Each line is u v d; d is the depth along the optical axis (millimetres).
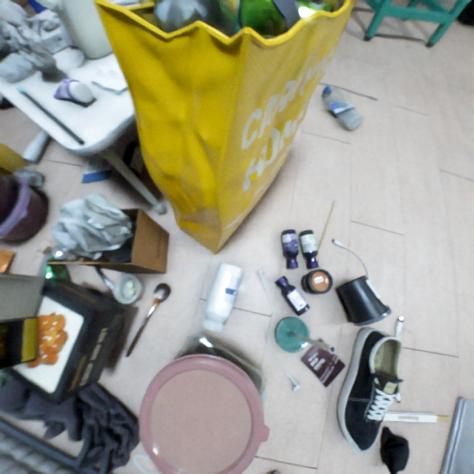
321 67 226
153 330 408
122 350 393
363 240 475
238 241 472
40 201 471
